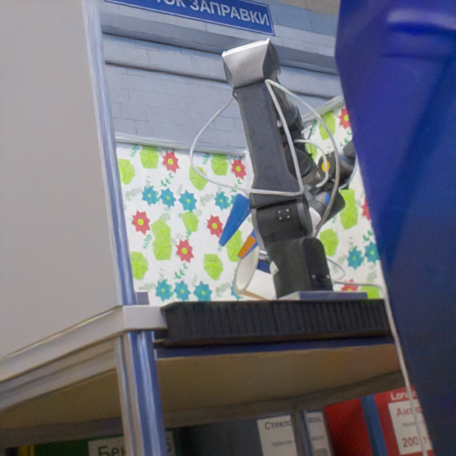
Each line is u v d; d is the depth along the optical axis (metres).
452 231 0.327
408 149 0.355
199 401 1.984
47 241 1.154
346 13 0.413
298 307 1.131
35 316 1.148
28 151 1.235
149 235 2.356
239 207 1.599
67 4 1.214
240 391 1.921
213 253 2.463
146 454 0.954
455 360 0.324
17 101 1.286
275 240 1.318
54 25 1.234
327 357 1.586
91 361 1.072
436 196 0.337
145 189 2.418
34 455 2.466
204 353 1.060
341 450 3.144
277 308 1.109
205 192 2.548
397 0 0.368
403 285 0.352
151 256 2.329
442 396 0.331
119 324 1.008
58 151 1.169
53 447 2.455
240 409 2.231
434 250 0.335
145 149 2.483
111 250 1.034
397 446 3.102
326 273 1.272
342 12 0.418
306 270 1.257
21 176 1.240
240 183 2.650
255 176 1.363
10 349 1.186
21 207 1.225
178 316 1.016
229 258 2.490
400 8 0.366
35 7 1.289
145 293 1.036
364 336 1.249
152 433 0.979
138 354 1.004
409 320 0.348
